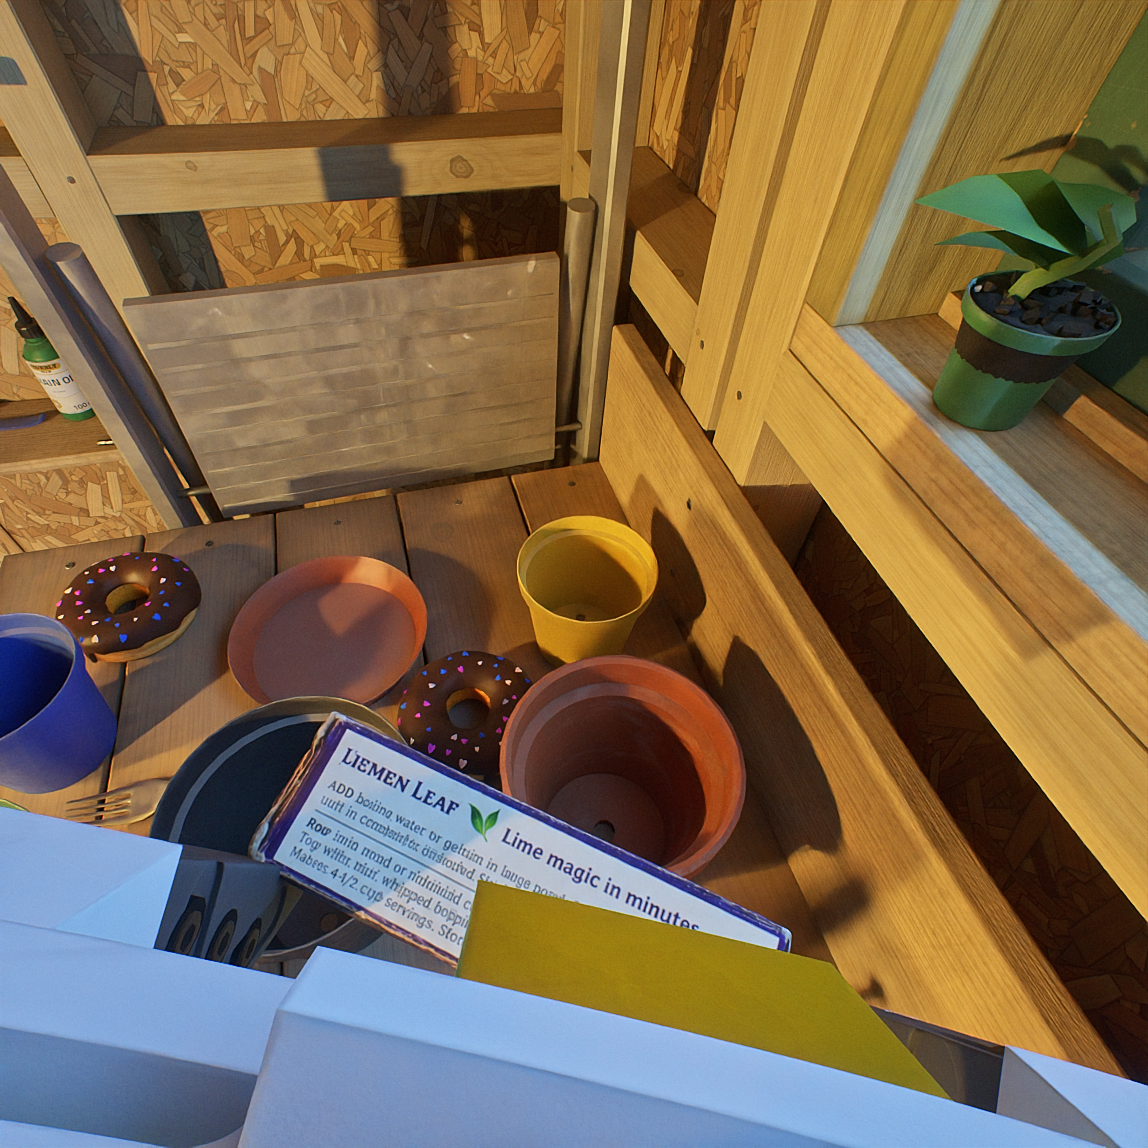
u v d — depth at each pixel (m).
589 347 0.610
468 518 0.632
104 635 0.496
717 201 0.554
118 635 0.498
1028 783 0.360
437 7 0.636
